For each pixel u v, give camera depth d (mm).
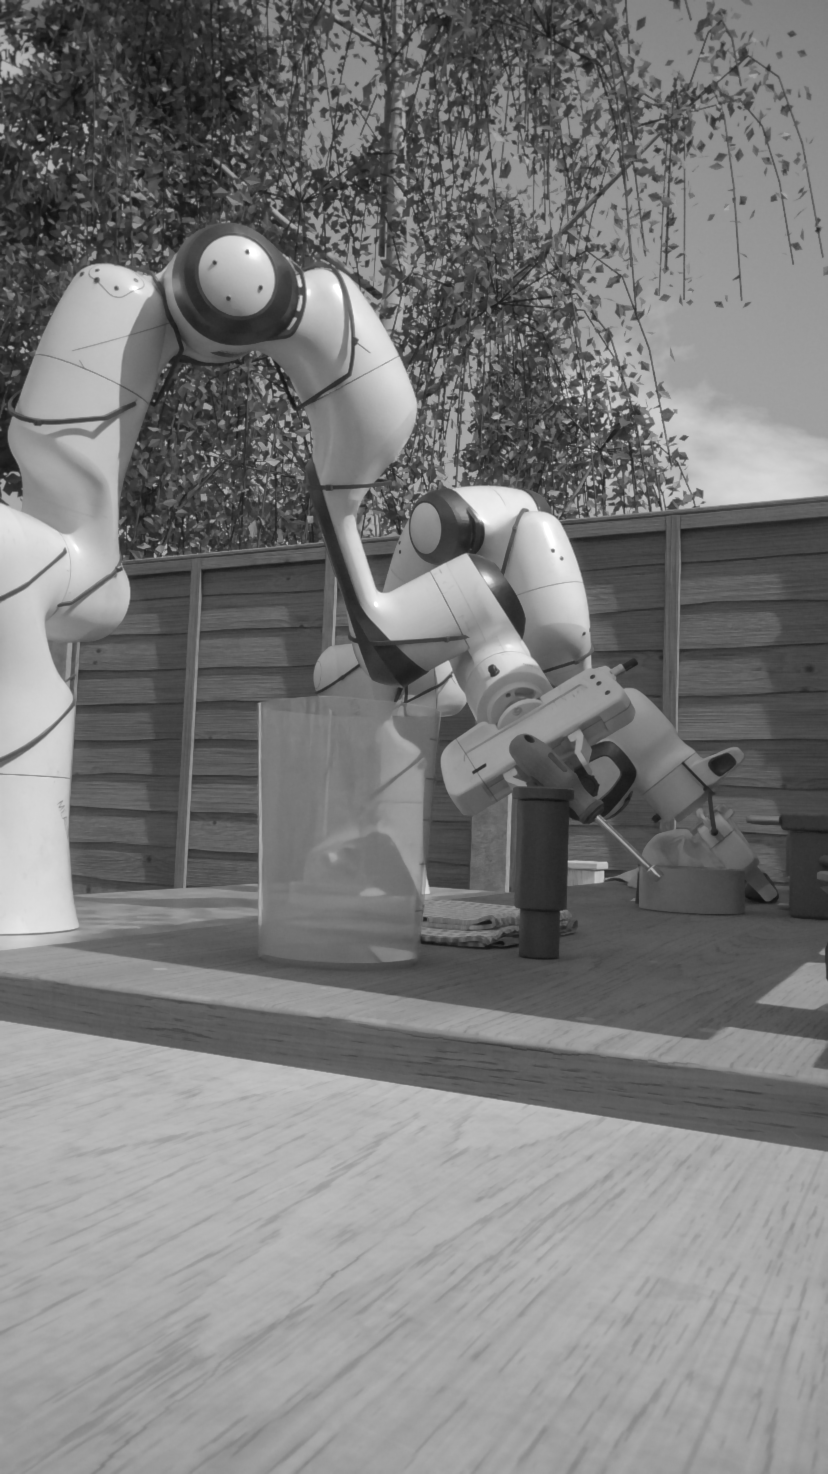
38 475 1019
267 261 973
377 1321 184
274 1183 251
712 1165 277
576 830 2914
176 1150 272
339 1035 468
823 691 2669
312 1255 210
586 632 1422
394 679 1171
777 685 2715
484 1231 226
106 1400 156
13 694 981
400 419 1090
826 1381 169
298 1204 238
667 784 1363
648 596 2881
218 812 3437
